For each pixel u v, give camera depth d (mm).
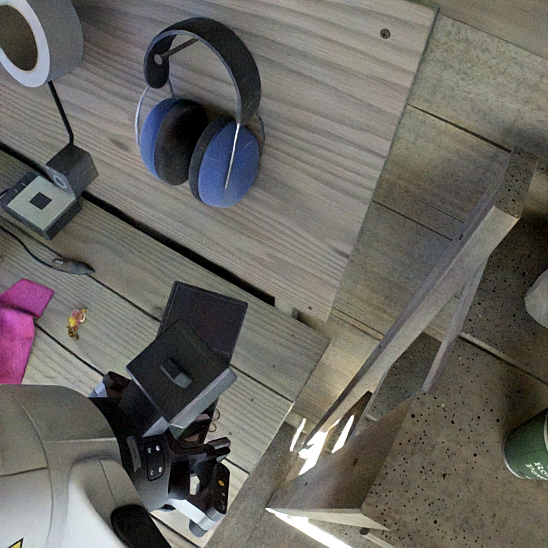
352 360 908
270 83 398
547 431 198
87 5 439
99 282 828
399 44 302
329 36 327
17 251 844
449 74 348
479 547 228
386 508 196
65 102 627
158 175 469
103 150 679
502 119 351
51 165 698
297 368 750
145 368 233
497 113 349
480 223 309
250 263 702
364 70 335
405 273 591
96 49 491
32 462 152
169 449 271
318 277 621
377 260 604
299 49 352
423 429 215
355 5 296
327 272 598
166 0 381
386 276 621
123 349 755
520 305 308
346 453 349
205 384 225
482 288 314
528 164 311
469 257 338
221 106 458
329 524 473
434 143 410
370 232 565
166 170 458
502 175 312
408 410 220
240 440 687
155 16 404
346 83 354
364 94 352
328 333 869
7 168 953
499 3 251
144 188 703
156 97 504
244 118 393
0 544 134
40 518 147
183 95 476
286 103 407
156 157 446
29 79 475
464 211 452
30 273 821
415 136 416
